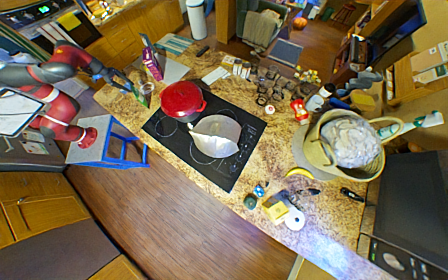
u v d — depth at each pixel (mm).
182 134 799
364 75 1296
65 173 1593
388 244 426
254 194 652
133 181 1544
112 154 1695
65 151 1730
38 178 1186
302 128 789
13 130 552
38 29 1098
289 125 804
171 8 2332
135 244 1261
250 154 734
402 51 1213
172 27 2595
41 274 697
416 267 360
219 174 695
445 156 415
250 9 2071
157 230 1321
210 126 702
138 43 2181
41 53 1343
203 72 1016
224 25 2240
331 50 2453
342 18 2877
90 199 1454
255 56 2312
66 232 961
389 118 478
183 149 759
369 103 1192
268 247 1224
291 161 712
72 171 1604
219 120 741
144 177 1562
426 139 723
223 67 1031
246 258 1192
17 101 539
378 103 1237
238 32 2342
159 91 953
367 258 454
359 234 541
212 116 761
